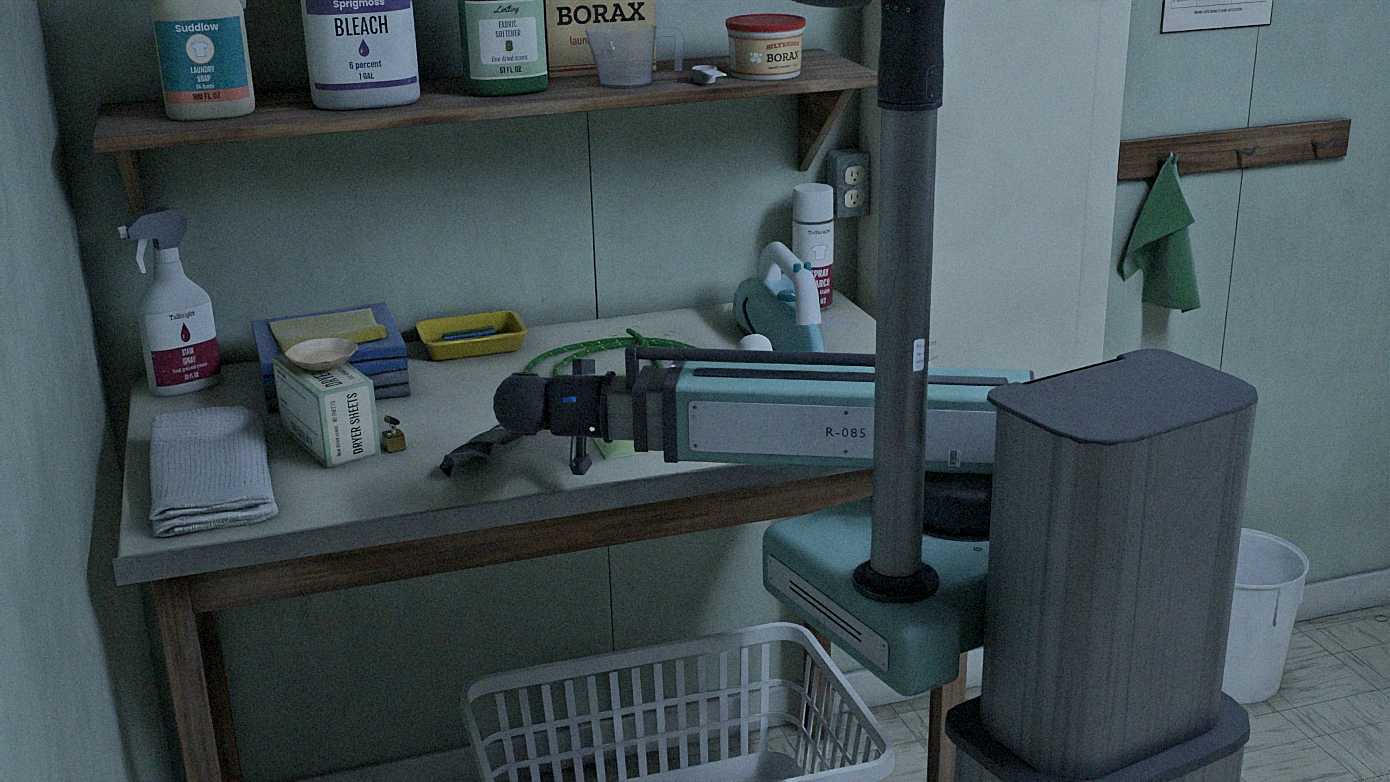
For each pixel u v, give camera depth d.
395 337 2.227
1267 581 3.046
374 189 2.353
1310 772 2.754
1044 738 1.523
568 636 2.733
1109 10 2.439
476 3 2.117
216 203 2.291
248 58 2.085
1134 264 2.807
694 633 2.810
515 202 2.426
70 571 1.682
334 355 2.068
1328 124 2.808
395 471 1.985
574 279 2.500
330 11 2.046
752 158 2.518
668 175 2.485
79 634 1.685
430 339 2.431
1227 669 2.932
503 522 1.905
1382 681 3.020
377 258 2.392
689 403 1.712
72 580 1.688
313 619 2.575
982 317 2.566
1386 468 3.170
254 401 2.222
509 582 2.660
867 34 2.471
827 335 2.423
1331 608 3.246
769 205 2.556
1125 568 1.444
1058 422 1.427
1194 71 2.706
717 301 2.590
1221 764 1.584
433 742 2.727
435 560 1.947
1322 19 2.747
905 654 1.534
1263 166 2.820
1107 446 1.390
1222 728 1.600
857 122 2.551
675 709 2.841
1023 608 1.507
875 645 1.567
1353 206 2.912
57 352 1.825
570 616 2.720
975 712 1.638
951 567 1.631
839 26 2.483
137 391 2.269
